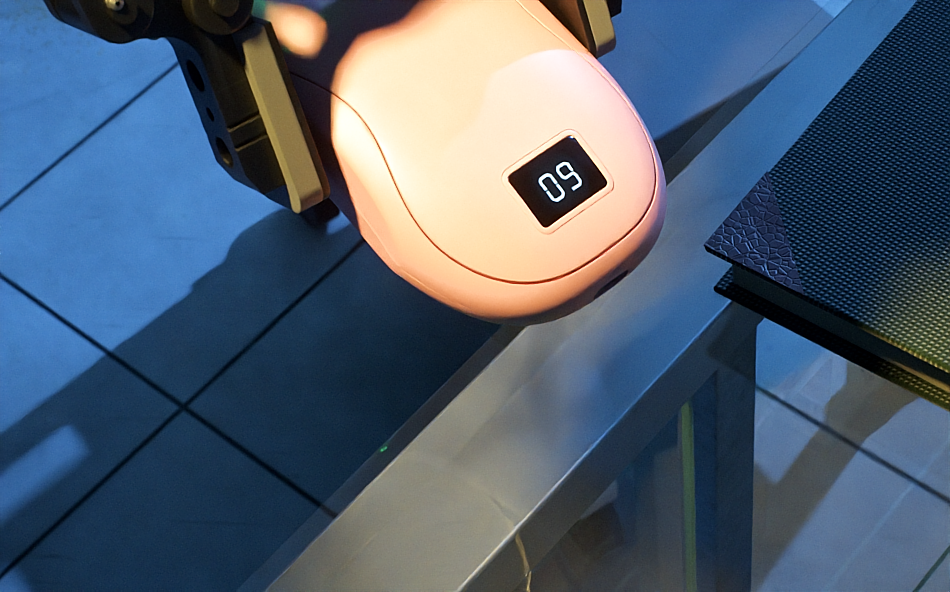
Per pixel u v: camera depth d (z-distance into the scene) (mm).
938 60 572
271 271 1764
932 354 507
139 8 346
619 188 380
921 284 522
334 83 378
